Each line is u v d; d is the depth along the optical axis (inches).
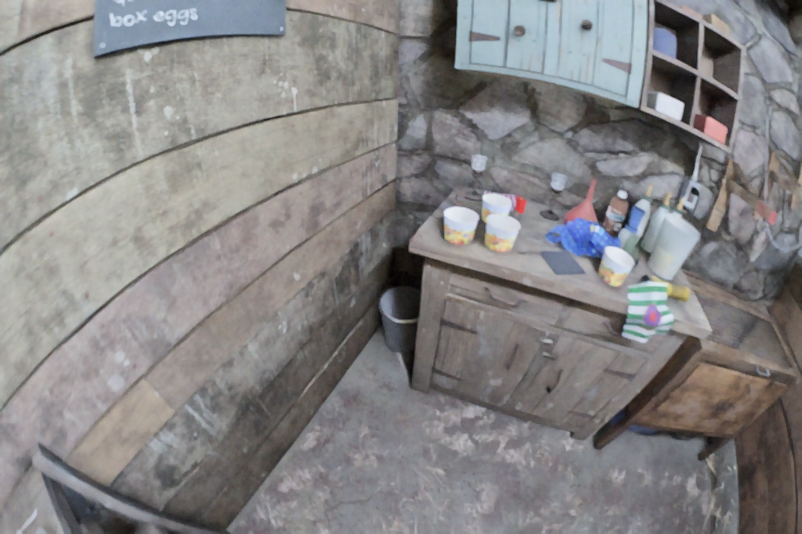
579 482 33.40
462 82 38.42
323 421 45.89
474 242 32.06
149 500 14.84
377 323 63.81
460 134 43.21
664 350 24.84
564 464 36.96
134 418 15.04
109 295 13.08
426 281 36.69
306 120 27.45
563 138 36.55
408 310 62.98
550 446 40.39
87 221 10.67
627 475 31.57
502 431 44.21
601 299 24.79
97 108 9.01
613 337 27.96
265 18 16.97
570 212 36.83
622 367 29.15
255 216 25.39
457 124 42.62
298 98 25.35
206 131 17.71
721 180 23.64
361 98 35.03
